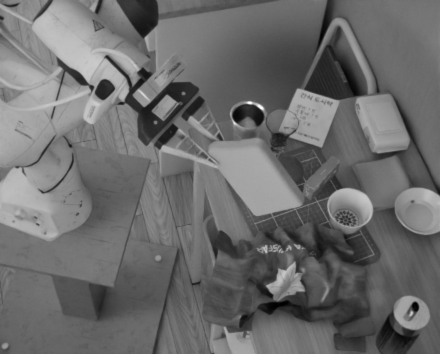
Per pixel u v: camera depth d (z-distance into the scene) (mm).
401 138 1653
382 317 1468
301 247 1480
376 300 1487
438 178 1630
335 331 1449
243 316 1436
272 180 1159
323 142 1678
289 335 1441
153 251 2330
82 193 1720
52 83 1472
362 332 1413
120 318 2210
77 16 1139
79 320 2201
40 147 1474
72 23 1135
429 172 1666
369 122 1672
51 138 1480
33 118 1443
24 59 1470
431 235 1570
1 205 1730
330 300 1465
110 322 2202
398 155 1661
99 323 2199
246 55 2097
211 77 2136
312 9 2014
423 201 1603
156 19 1250
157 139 1140
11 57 1459
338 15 2002
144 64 1152
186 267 2320
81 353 2149
